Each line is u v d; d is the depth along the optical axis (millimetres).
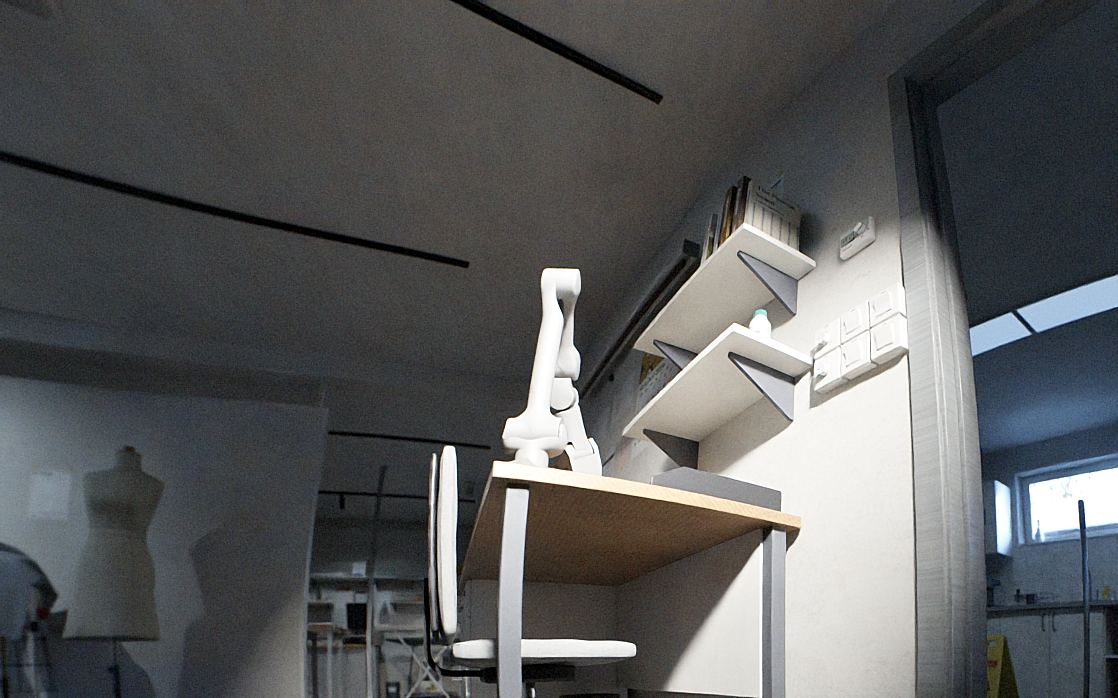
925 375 851
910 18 727
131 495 1112
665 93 1039
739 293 1169
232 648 1807
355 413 2672
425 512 5227
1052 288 2175
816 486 1105
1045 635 3837
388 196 1122
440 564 865
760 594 1136
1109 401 3347
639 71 932
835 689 1087
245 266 1106
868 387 973
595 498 847
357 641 4791
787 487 1181
